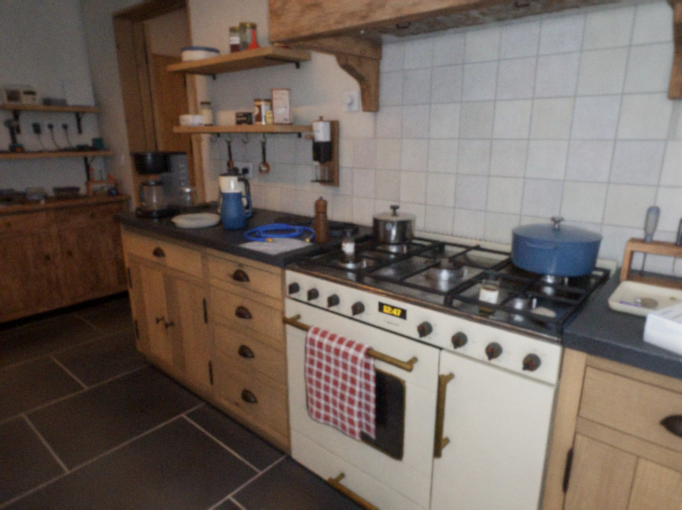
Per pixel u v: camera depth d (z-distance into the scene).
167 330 2.286
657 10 1.214
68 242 3.285
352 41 1.652
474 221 1.687
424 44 1.671
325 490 1.700
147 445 1.947
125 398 2.294
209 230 1.952
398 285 1.355
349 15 1.236
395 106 1.807
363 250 1.598
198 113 2.721
